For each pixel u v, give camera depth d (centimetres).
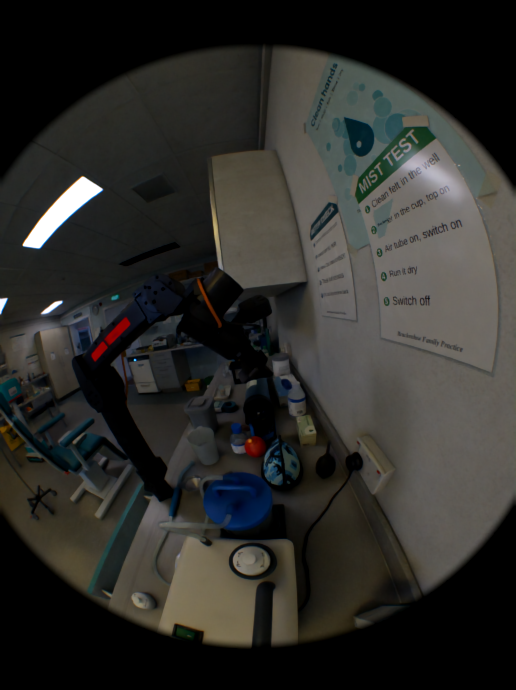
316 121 14.3
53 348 271.4
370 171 13.3
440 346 12.6
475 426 6.3
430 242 10.4
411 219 11.7
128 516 26.0
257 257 58.2
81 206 62.4
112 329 23.3
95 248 139.2
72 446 64.2
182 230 185.9
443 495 6.8
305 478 38.8
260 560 9.8
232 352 29.4
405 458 17.2
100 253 157.3
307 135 21.0
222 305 25.1
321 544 18.2
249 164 47.7
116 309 391.7
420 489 11.5
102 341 23.4
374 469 21.5
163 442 173.2
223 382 118.2
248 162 47.4
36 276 99.2
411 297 16.4
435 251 10.3
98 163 35.3
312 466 42.6
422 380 16.0
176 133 41.8
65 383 301.5
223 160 46.8
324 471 34.4
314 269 50.8
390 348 22.9
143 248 200.4
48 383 256.0
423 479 11.8
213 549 12.5
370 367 29.5
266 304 27.8
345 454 38.0
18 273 61.2
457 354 10.0
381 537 13.1
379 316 24.8
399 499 15.1
